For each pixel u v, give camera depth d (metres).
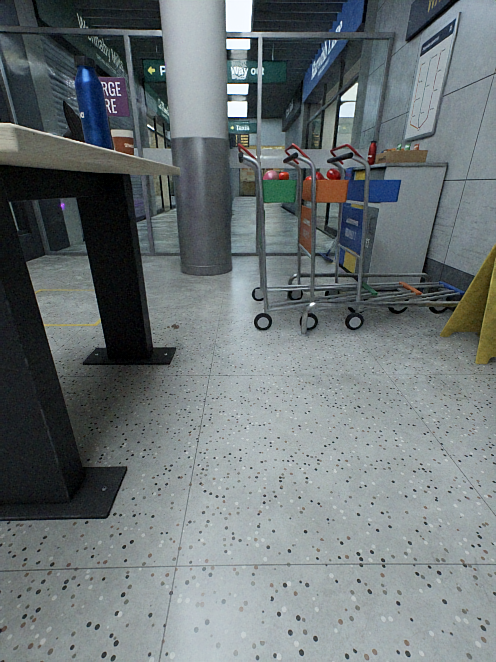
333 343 1.991
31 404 0.829
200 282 3.217
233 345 1.962
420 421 1.340
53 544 0.884
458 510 0.979
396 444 1.221
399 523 0.940
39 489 0.950
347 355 1.852
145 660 0.674
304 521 0.942
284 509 0.976
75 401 1.455
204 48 2.708
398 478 1.081
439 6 2.644
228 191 3.296
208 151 2.998
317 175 1.966
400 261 2.848
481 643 0.703
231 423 1.322
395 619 0.737
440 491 1.038
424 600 0.770
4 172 0.825
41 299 2.722
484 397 1.495
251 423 1.323
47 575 0.816
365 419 1.349
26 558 0.853
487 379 1.632
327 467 1.120
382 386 1.570
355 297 2.231
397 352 1.888
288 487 1.046
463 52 2.411
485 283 1.836
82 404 1.435
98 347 1.932
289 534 0.907
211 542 0.887
